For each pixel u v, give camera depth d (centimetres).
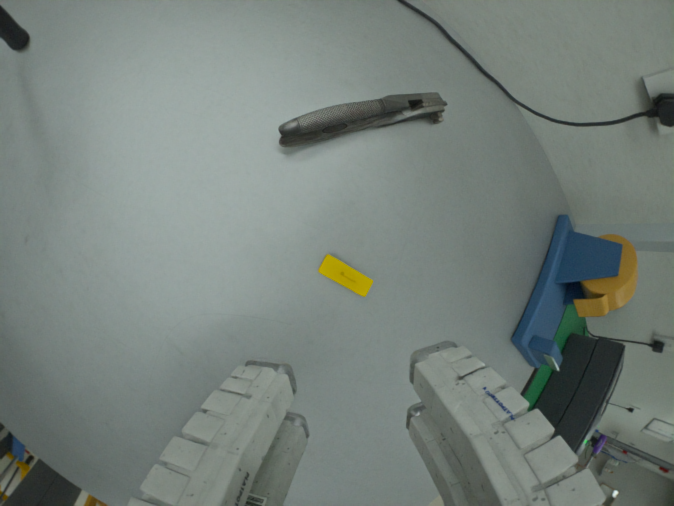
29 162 10.8
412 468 24.4
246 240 18.0
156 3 13.5
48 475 16.6
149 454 14.9
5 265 10.0
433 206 23.0
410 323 22.6
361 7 20.2
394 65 21.5
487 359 26.8
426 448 7.1
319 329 19.9
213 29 15.9
